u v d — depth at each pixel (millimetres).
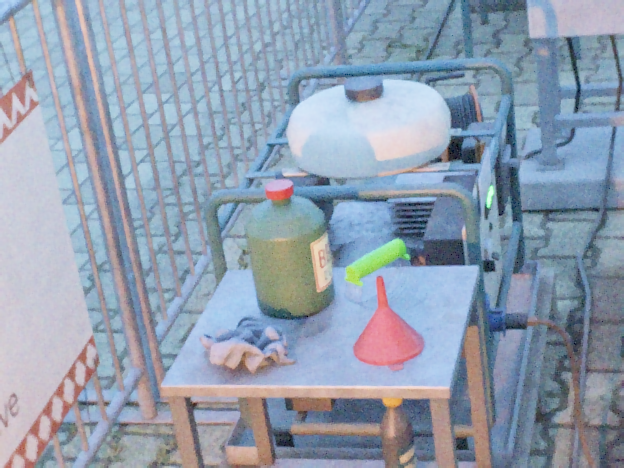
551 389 3142
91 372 2870
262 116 4219
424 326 2223
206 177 3693
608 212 3930
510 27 5577
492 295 2843
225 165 4644
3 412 2479
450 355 2131
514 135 3149
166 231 3387
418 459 2712
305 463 2632
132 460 3111
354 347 2179
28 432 2574
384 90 2843
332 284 2328
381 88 2804
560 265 3677
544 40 3850
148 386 3205
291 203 2269
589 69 5018
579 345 3301
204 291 3819
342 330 2247
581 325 3381
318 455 2761
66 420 3285
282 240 2238
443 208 2696
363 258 2264
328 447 2826
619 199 3916
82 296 2840
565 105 4720
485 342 2617
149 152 3299
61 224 2752
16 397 2529
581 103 4729
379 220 3041
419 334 2180
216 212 2627
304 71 3192
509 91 3102
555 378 3188
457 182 2799
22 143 2590
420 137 2722
